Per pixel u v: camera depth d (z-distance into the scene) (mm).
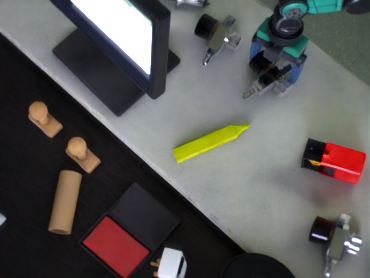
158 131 1413
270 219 1342
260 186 1363
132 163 1481
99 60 1454
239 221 1345
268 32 1310
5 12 1522
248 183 1366
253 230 1337
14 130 1524
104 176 1477
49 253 1435
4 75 1566
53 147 1505
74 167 1488
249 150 1386
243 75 1436
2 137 1521
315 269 1307
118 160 1486
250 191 1361
